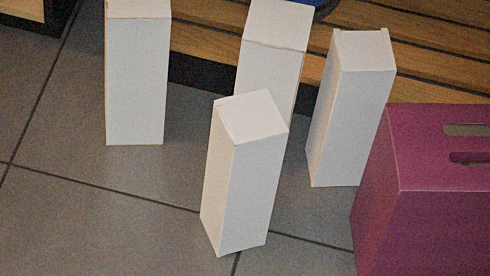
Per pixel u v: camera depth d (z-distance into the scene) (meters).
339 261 2.037
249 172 1.827
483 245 1.872
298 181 2.126
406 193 1.736
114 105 2.039
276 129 1.772
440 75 2.137
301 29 1.872
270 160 1.820
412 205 1.764
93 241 2.019
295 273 2.016
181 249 2.024
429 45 2.195
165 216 2.060
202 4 2.188
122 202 2.069
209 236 2.033
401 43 2.337
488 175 1.751
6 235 2.012
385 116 1.818
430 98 2.104
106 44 1.910
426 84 2.122
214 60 2.134
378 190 1.864
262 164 1.821
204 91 2.226
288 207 2.092
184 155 2.138
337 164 2.066
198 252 2.024
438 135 1.784
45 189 2.071
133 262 2.002
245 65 1.901
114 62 1.943
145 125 2.094
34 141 2.128
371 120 1.965
